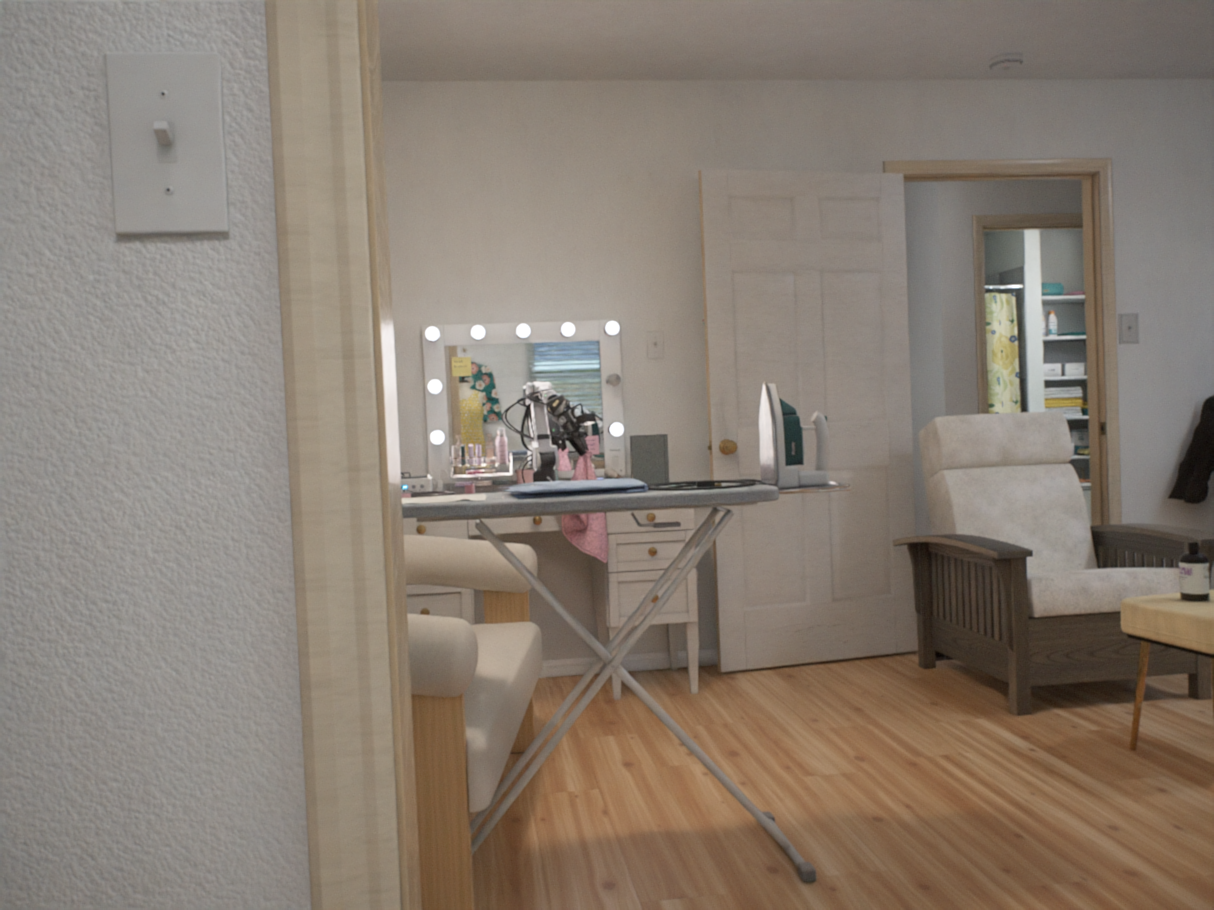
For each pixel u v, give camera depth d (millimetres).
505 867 2469
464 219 4245
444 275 4241
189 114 663
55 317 662
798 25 3787
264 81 674
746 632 4262
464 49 3882
